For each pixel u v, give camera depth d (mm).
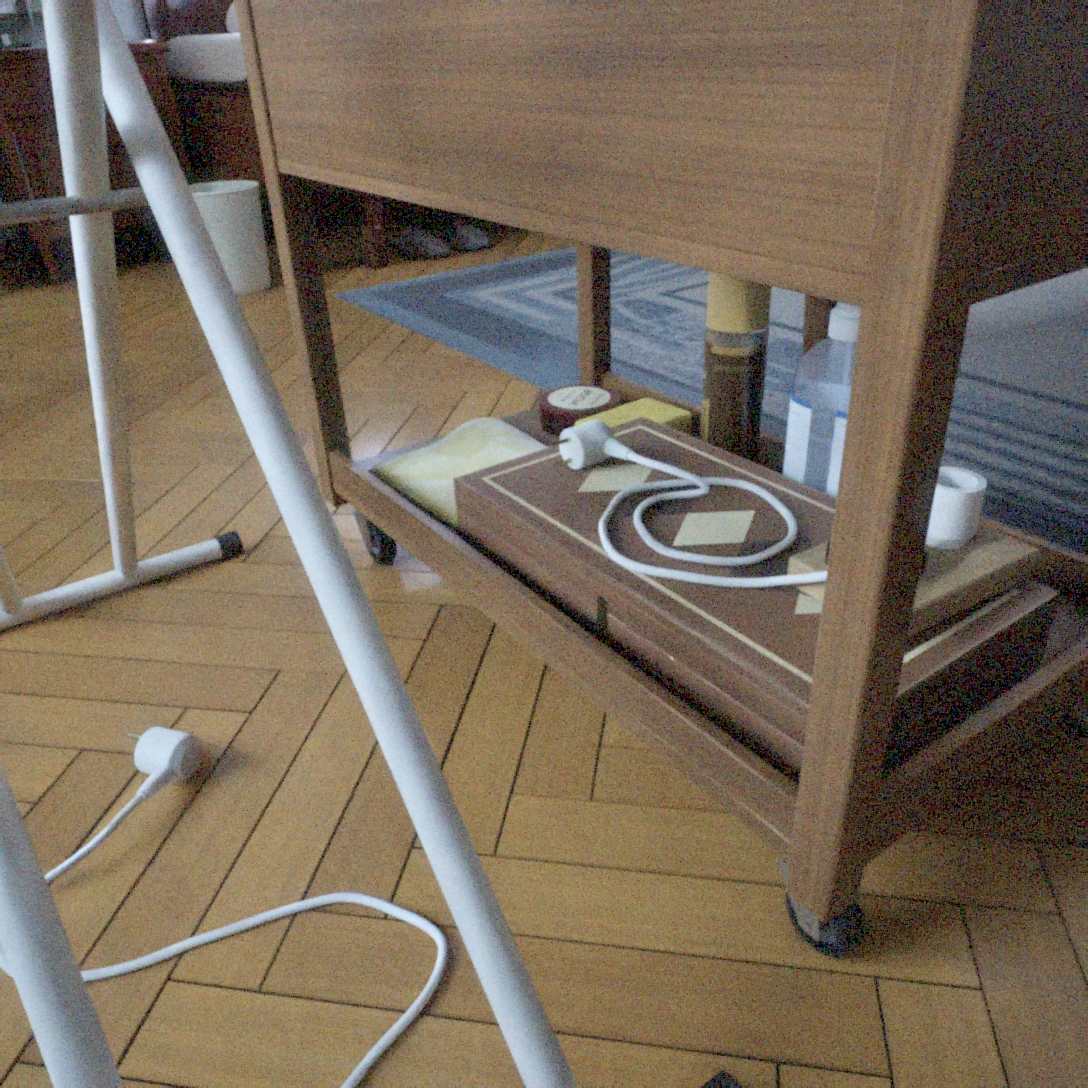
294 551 1018
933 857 614
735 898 592
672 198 423
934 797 531
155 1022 534
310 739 744
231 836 656
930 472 376
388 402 1419
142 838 658
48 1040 349
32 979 352
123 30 2428
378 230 2190
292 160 772
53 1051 349
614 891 601
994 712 547
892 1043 505
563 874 615
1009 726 557
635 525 699
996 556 594
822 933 551
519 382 1474
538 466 808
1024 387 1341
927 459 371
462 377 1507
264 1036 524
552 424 1013
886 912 578
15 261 2470
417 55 561
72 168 474
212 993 549
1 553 788
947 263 326
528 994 428
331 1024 528
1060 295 1755
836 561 406
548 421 1016
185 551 981
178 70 2318
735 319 795
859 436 373
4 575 819
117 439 710
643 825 649
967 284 339
